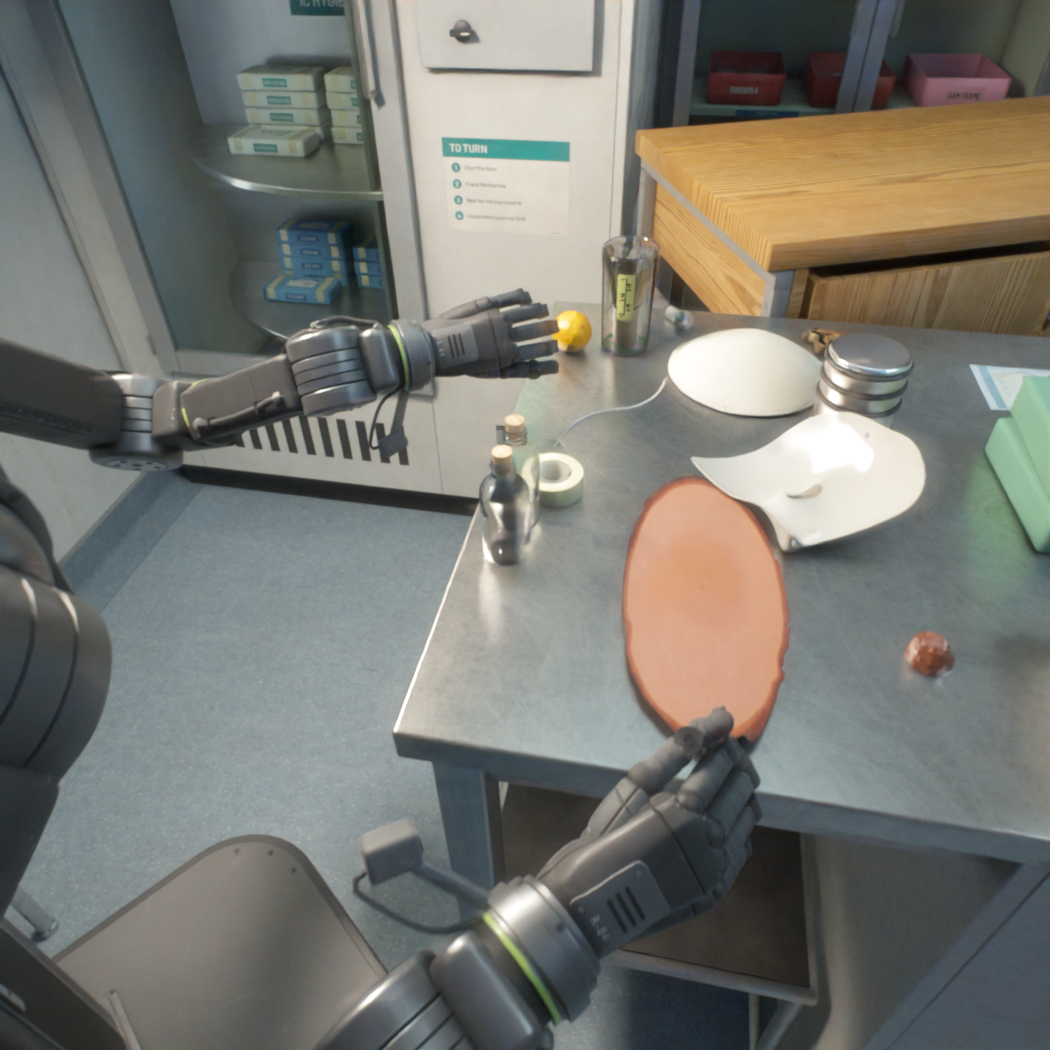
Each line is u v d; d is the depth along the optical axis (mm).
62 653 304
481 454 1864
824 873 926
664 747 380
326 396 659
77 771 1499
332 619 1789
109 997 970
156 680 1663
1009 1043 652
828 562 623
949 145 1172
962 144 1175
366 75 1308
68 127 1539
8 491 361
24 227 1594
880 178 1063
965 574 609
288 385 681
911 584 602
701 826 359
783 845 958
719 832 364
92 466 1862
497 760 505
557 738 504
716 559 613
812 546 637
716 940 875
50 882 1336
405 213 1491
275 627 1773
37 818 294
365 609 1811
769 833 970
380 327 698
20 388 667
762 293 1011
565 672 544
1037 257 985
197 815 1426
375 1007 315
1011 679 532
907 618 576
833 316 973
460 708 523
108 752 1530
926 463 719
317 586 1871
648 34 1580
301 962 1003
